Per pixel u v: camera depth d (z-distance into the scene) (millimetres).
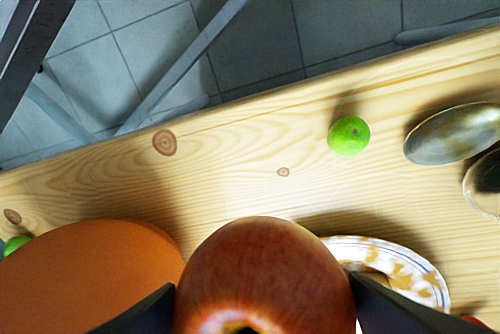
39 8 189
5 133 1099
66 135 1065
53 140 1084
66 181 236
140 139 207
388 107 172
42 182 240
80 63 921
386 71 163
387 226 215
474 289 233
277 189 212
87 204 246
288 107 181
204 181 217
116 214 247
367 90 169
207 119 192
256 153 200
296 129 187
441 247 217
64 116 883
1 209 264
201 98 839
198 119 193
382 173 194
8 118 266
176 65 751
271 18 785
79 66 927
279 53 827
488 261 218
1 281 146
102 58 904
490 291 232
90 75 937
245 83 882
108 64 910
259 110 184
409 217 208
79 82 954
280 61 837
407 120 175
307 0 753
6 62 202
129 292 154
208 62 866
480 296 236
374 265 219
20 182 244
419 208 203
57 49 909
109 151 215
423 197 199
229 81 886
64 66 934
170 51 865
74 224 190
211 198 224
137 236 190
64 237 169
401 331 60
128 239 182
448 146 176
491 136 166
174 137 202
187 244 253
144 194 231
